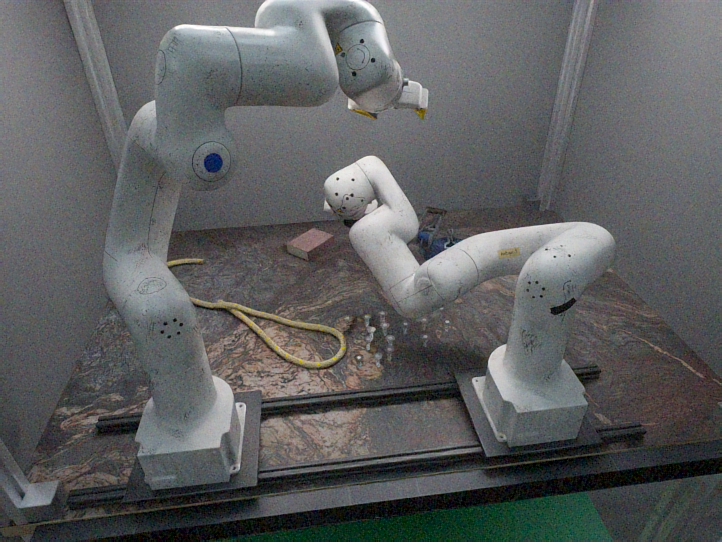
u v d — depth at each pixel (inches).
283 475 27.62
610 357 36.10
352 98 25.06
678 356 36.09
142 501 26.35
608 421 31.34
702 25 33.27
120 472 28.82
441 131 50.51
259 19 21.95
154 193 24.90
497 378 29.08
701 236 34.88
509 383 28.73
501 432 29.16
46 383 32.09
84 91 41.56
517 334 27.32
